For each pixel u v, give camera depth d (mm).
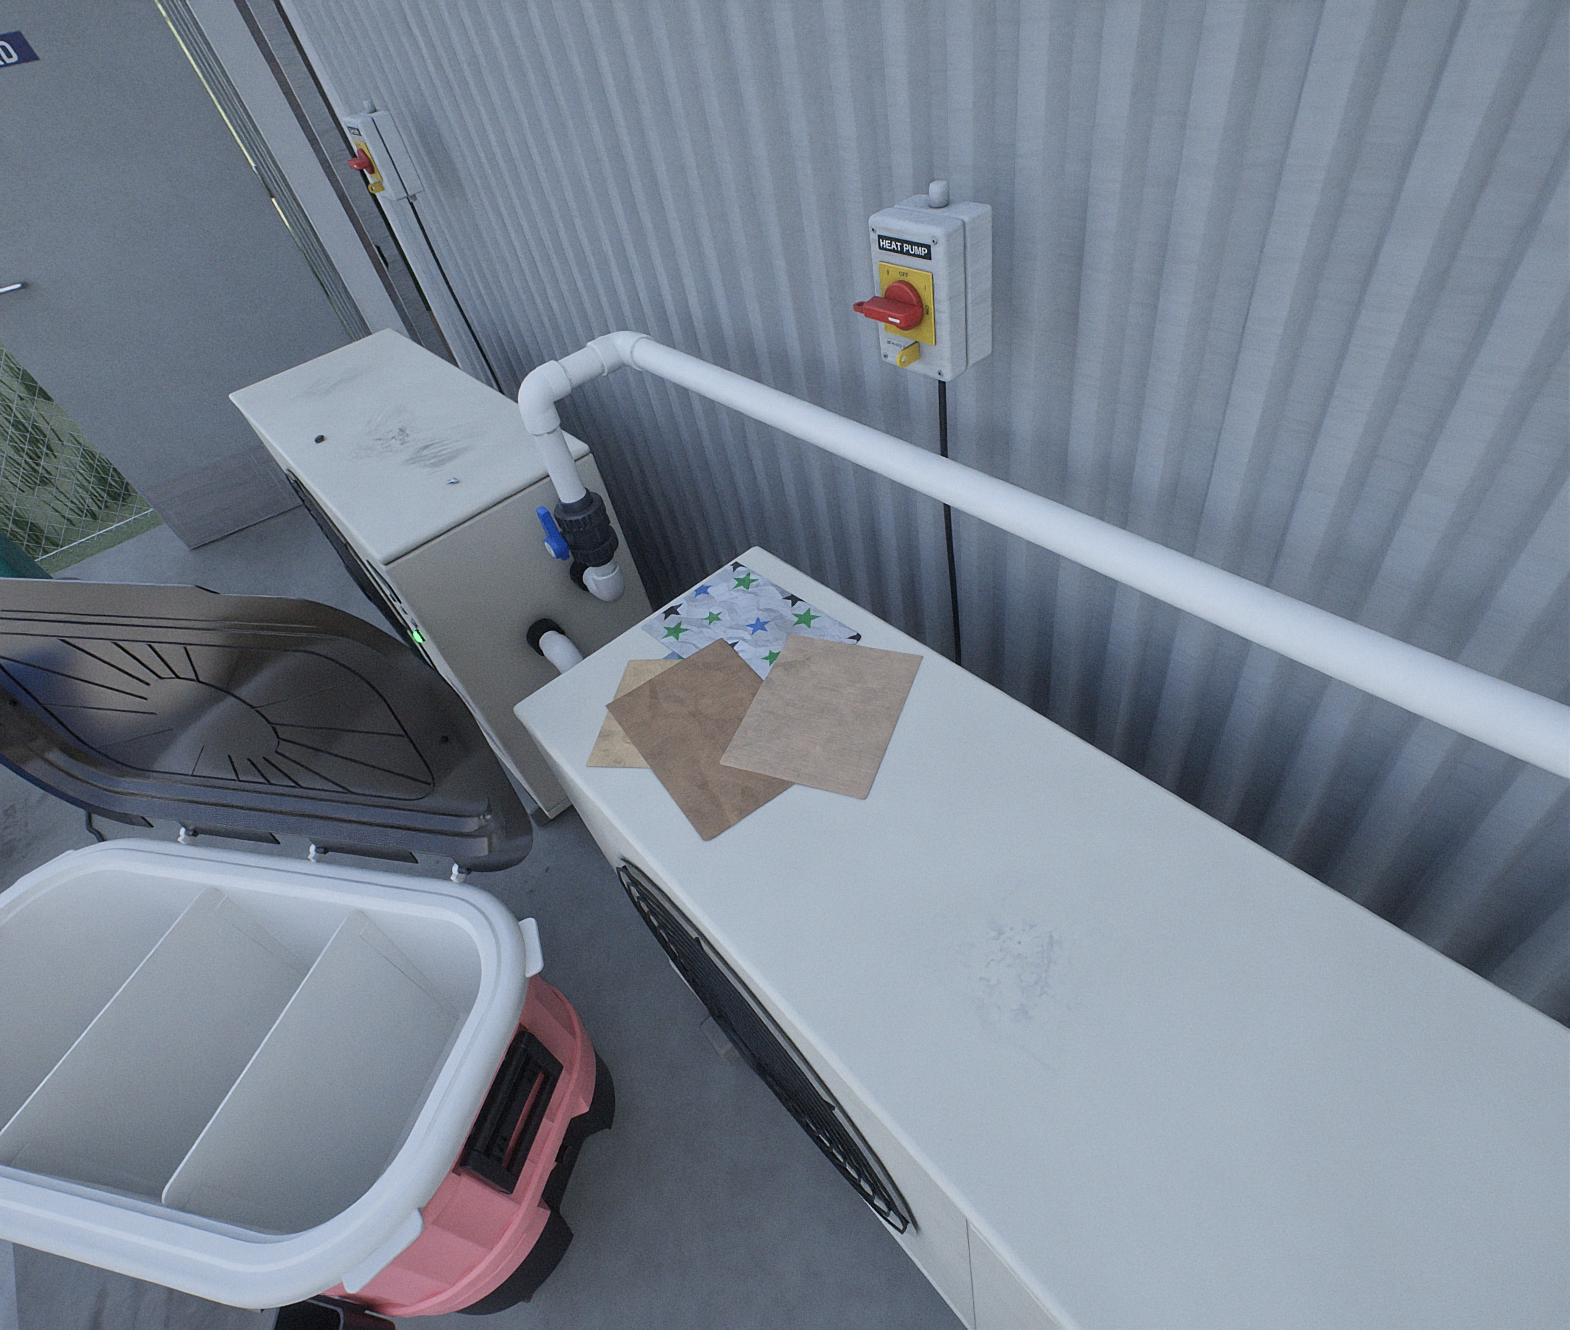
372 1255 900
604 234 1509
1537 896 872
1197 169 695
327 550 3247
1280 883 756
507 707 1725
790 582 1178
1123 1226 598
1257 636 724
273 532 3418
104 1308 1507
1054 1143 640
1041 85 754
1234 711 1009
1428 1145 605
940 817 864
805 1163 1475
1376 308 655
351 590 3019
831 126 996
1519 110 556
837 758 939
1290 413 775
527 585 1622
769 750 959
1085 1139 639
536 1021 1183
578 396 2079
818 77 966
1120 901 768
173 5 2823
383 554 1410
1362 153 627
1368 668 663
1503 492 683
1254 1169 609
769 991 764
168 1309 1487
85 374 2940
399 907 1207
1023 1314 679
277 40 2077
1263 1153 615
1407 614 783
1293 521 809
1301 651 698
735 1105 1563
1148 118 720
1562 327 590
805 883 835
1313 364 736
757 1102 1560
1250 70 642
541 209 1653
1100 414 916
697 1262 1398
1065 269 867
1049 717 1315
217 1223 946
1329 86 601
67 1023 1391
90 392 2973
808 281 1190
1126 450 940
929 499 1229
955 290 788
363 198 2331
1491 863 862
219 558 3335
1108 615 1115
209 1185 1028
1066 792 861
